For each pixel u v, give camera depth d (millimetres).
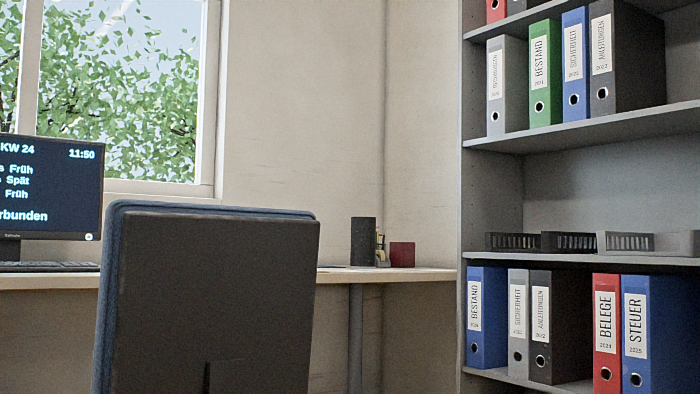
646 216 1806
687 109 1436
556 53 1795
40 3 2202
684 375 1564
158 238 1008
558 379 1720
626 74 1632
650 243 1759
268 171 2581
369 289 2835
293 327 1199
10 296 2025
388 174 2887
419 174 2702
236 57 2528
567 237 1786
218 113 2545
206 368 1076
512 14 1901
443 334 2516
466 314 1989
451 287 2495
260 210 1174
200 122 2542
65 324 2114
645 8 1766
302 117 2687
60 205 1946
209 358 1080
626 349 1525
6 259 1893
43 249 2088
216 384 1075
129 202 1004
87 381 2142
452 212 2516
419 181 2699
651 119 1555
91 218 1996
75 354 2126
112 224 987
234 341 1112
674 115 1503
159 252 1010
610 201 1907
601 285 1594
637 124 1621
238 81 2527
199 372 1068
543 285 1745
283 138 2629
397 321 2767
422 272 2109
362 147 2857
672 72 1766
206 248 1067
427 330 2598
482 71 2113
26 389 2035
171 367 1032
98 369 982
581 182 1997
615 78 1598
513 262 2146
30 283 1439
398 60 2875
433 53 2672
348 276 1937
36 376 2054
